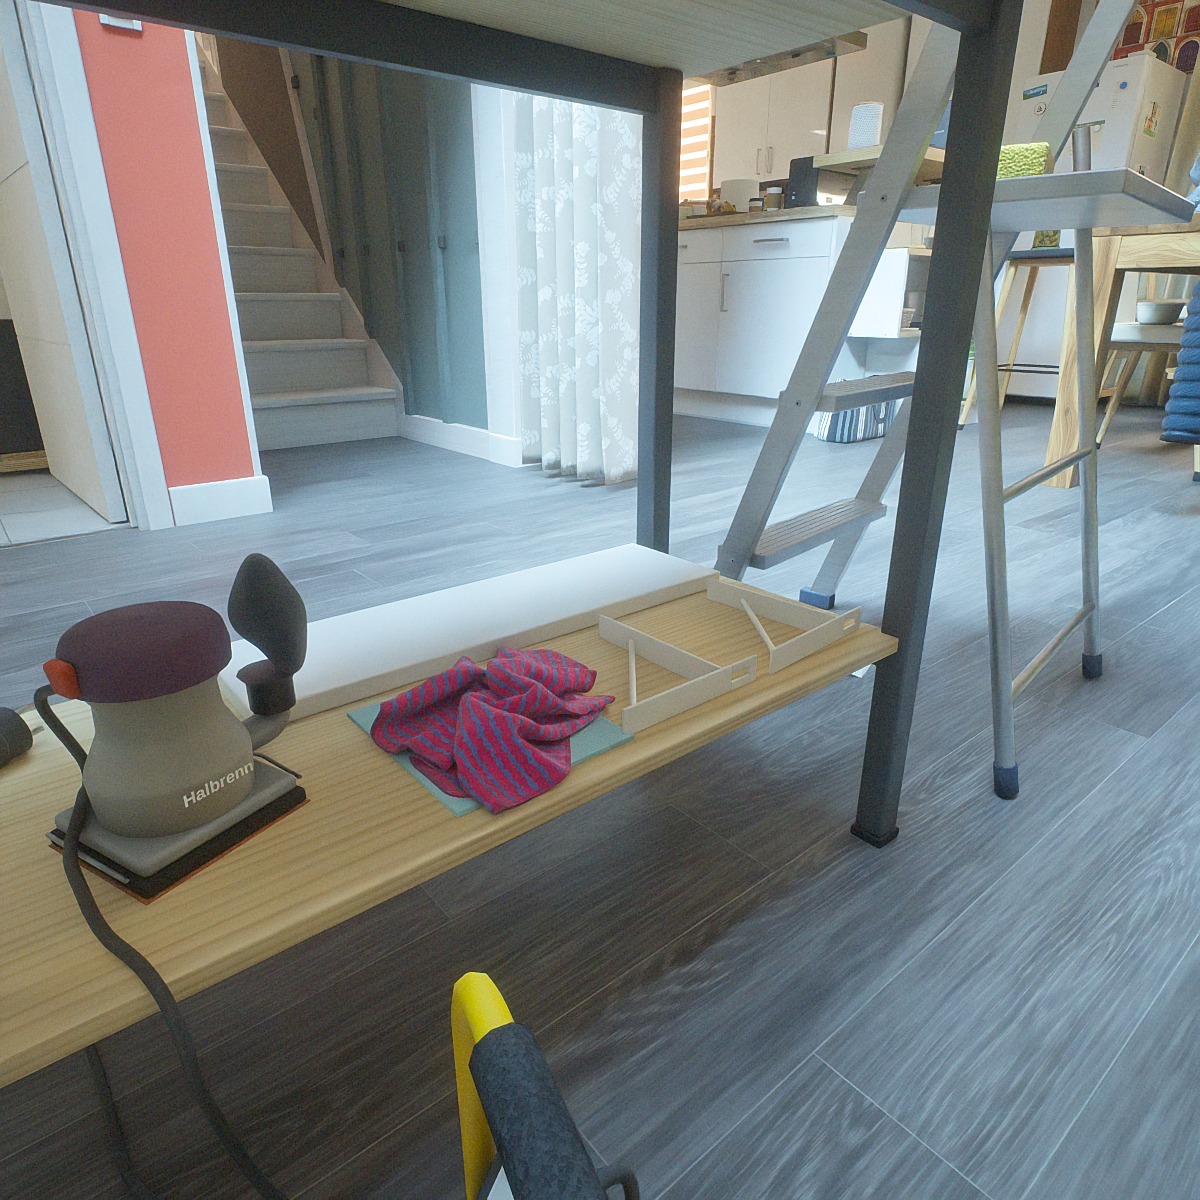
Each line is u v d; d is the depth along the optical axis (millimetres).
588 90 792
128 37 1747
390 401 3405
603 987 675
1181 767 990
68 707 642
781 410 992
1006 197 785
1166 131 3965
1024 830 873
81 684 418
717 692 654
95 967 391
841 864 821
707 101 6242
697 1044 623
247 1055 615
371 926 741
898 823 886
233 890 442
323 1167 535
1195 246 2083
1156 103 3795
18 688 1201
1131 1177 528
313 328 3581
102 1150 546
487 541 1931
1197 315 1940
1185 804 918
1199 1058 610
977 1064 606
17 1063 347
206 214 1931
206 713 461
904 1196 517
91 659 414
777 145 5456
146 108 1801
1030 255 3207
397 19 661
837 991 670
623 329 2290
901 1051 617
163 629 437
